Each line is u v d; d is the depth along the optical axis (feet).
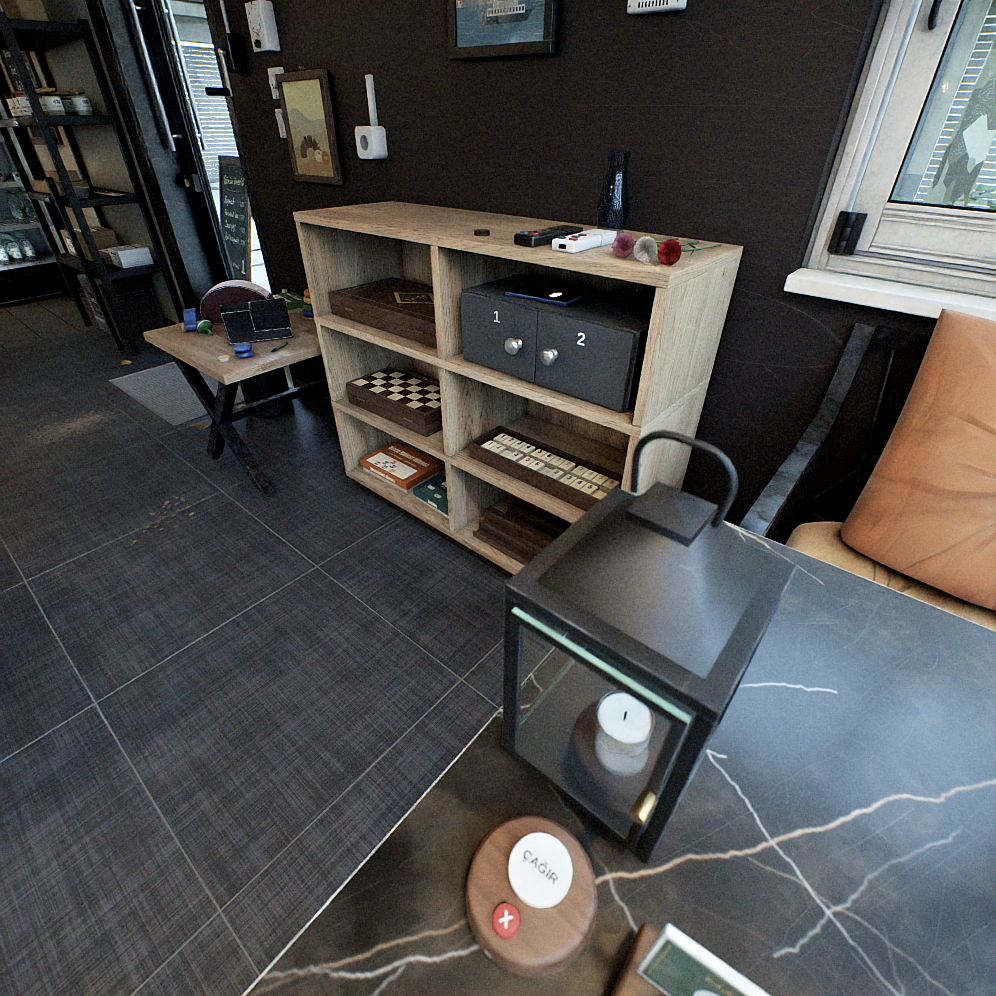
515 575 0.840
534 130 3.849
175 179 8.391
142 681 3.957
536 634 0.804
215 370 4.848
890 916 0.879
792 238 3.117
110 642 4.251
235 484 6.160
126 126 8.071
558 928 0.817
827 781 1.072
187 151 8.167
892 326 2.993
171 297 9.750
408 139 4.637
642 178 3.517
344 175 5.382
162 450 6.787
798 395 3.507
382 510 5.778
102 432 7.173
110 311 9.920
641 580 0.745
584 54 3.386
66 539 5.304
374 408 5.123
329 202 5.731
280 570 4.981
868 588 1.534
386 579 4.902
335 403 5.393
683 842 0.978
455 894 0.907
